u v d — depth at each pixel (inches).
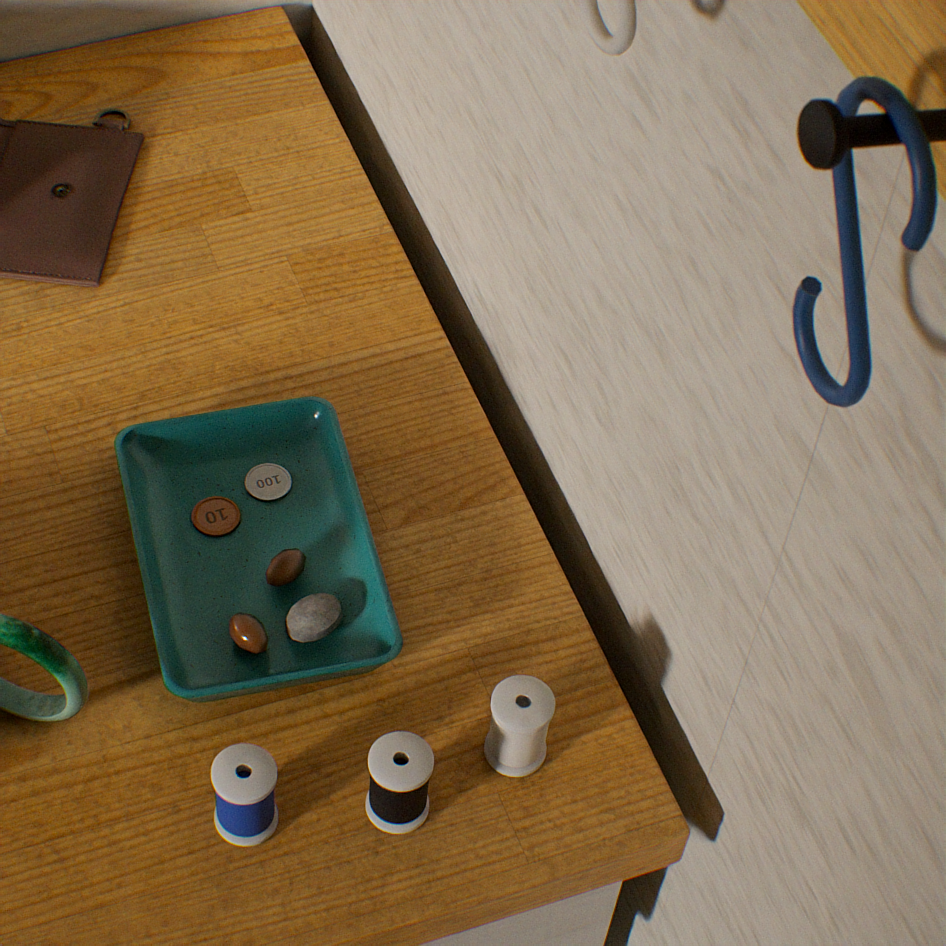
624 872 35.37
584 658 37.24
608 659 39.78
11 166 43.82
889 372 26.09
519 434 41.67
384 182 46.62
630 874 35.55
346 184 44.57
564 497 39.93
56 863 33.87
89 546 38.05
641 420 34.98
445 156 41.78
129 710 35.89
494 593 38.02
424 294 42.68
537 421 40.36
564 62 34.19
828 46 25.39
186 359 41.10
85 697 34.48
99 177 43.82
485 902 34.16
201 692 35.23
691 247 31.15
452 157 41.35
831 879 31.80
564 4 33.52
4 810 34.43
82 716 35.73
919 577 26.64
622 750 36.07
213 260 42.88
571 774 35.69
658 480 34.91
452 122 40.79
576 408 37.99
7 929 33.02
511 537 38.86
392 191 46.17
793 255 27.90
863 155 25.28
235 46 47.29
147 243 43.07
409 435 40.25
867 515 27.69
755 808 34.23
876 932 30.57
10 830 34.19
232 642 36.67
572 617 37.80
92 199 43.40
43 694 35.55
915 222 20.72
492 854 34.60
